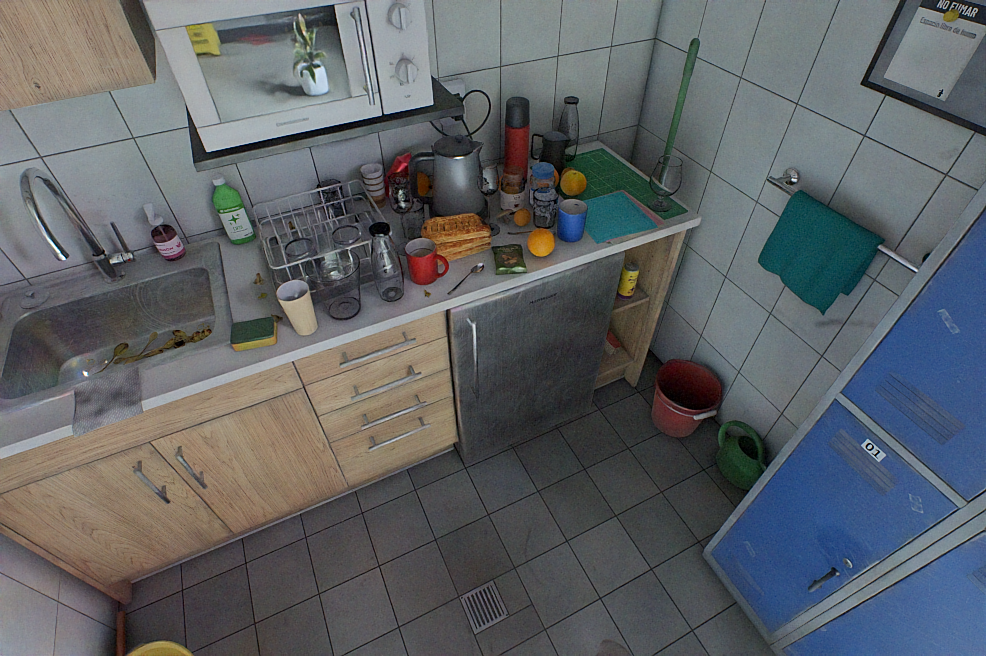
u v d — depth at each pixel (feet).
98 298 4.332
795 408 5.447
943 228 3.653
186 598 5.280
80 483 3.922
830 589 3.915
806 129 4.358
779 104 4.509
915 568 3.185
